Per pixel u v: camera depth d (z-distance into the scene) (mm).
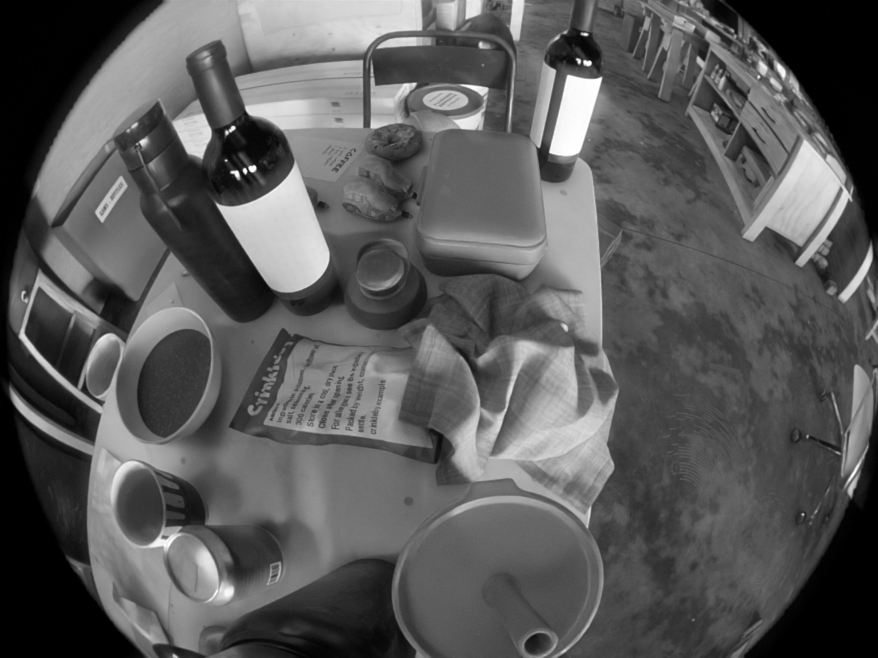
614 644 751
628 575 859
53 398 909
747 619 661
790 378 1120
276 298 405
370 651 109
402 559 121
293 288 339
